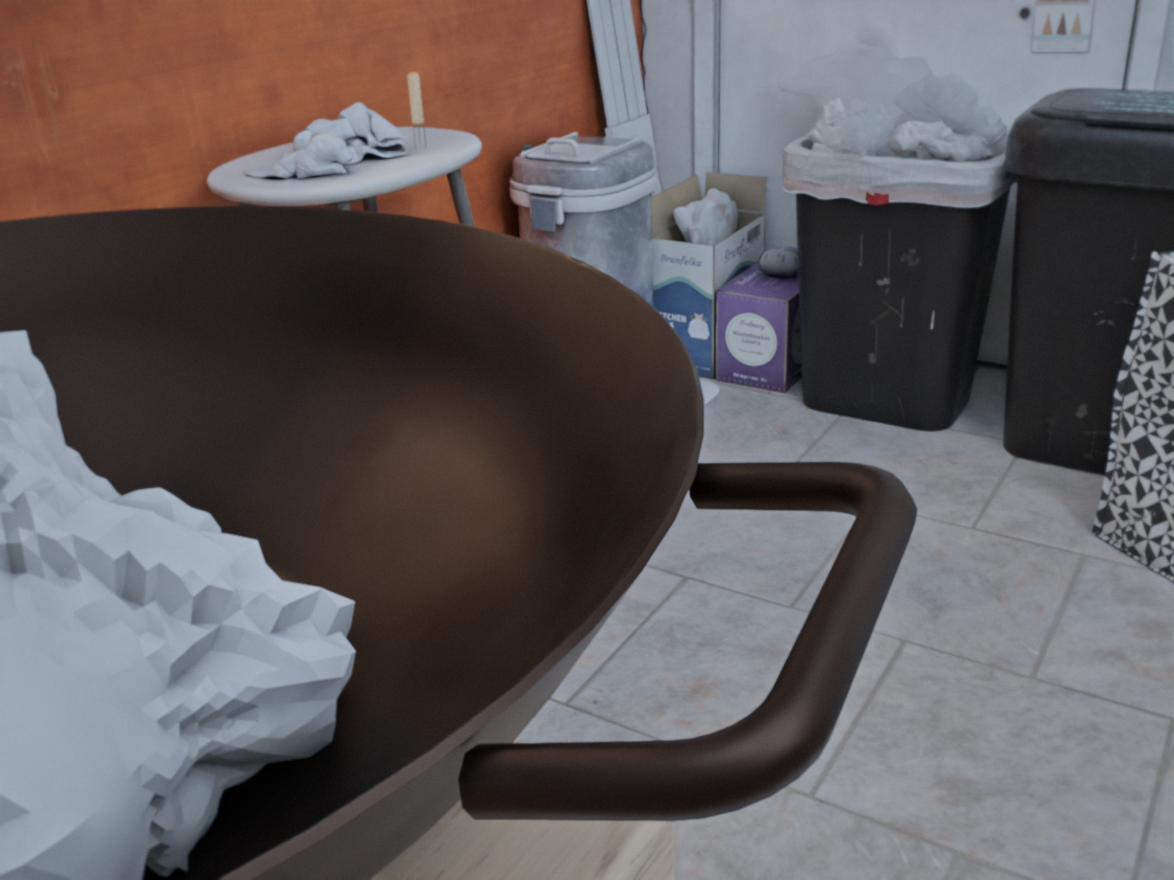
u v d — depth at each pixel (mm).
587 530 274
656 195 2380
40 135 1385
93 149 1449
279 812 258
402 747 248
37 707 202
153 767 217
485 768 152
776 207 2528
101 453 388
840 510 209
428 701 263
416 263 385
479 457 341
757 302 2283
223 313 408
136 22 1464
